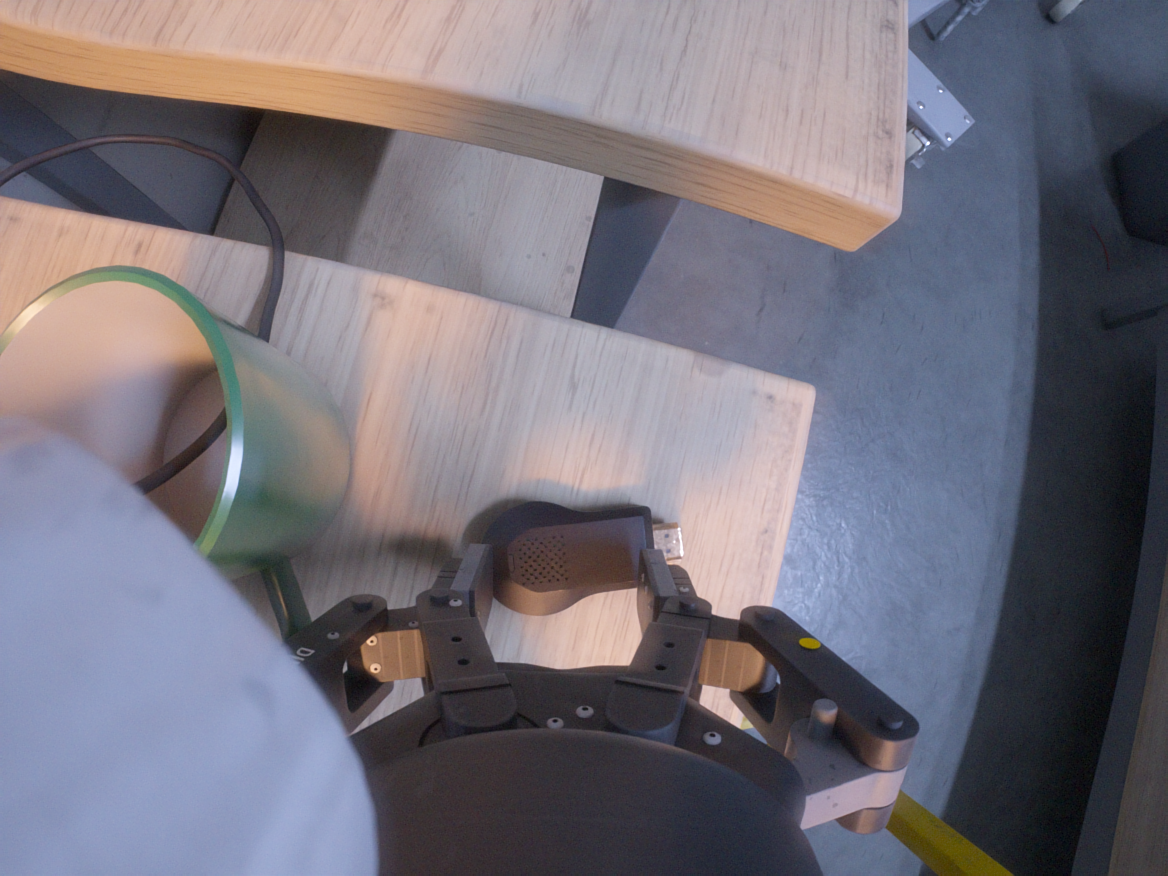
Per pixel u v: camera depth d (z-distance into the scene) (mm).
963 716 1106
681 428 226
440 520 215
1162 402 1031
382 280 220
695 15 190
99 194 501
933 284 1182
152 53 173
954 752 1097
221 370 121
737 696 148
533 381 223
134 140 240
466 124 200
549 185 859
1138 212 1226
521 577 204
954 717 1104
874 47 197
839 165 189
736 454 228
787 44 192
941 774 1090
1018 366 1189
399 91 185
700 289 1125
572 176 864
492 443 219
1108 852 887
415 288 221
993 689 1118
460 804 54
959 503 1144
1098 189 1277
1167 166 1136
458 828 51
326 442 181
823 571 1101
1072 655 1147
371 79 180
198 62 177
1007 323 1196
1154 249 1284
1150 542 995
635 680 107
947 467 1147
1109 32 1348
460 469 217
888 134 193
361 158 835
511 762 60
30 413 130
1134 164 1227
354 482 213
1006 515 1154
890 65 197
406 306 220
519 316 224
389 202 833
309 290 217
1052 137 1274
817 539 1105
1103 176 1285
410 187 838
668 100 185
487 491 217
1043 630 1143
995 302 1197
